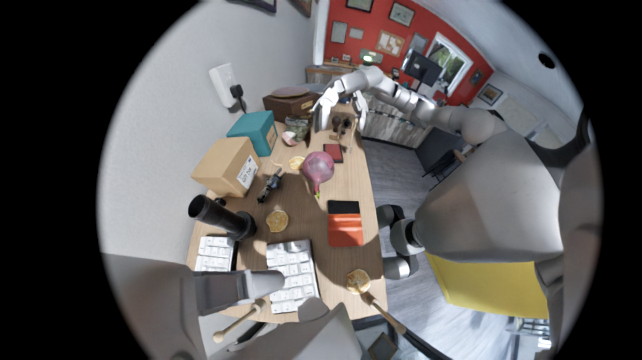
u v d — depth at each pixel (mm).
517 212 77
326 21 806
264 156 264
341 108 473
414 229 325
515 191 79
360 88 186
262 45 203
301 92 278
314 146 315
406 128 1539
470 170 141
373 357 431
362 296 181
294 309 132
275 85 422
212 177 130
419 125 278
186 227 139
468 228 149
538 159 51
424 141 1750
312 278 160
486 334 726
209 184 149
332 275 189
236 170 167
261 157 263
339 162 297
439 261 977
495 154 101
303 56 631
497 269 472
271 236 193
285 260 161
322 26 867
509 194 87
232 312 115
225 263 132
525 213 68
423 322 812
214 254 129
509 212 87
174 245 105
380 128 1558
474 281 641
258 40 171
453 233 180
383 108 1265
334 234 214
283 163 268
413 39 1131
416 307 880
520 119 1042
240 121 199
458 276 788
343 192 267
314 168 205
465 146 1602
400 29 998
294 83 654
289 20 230
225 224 115
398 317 818
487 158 113
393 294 913
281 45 306
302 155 291
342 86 161
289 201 230
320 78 894
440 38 975
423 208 265
